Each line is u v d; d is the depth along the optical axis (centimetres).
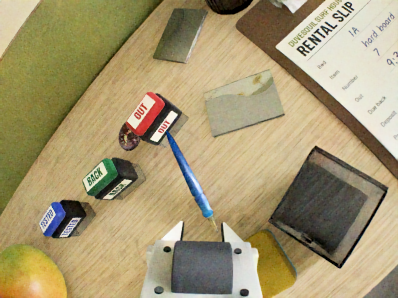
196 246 17.6
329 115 30.3
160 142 36.0
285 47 33.7
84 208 42.4
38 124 46.1
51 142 49.3
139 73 43.4
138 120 31.9
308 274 27.6
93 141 44.5
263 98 33.4
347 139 29.0
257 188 32.1
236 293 15.9
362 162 27.8
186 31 40.6
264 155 32.6
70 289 40.5
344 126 29.4
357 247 26.1
